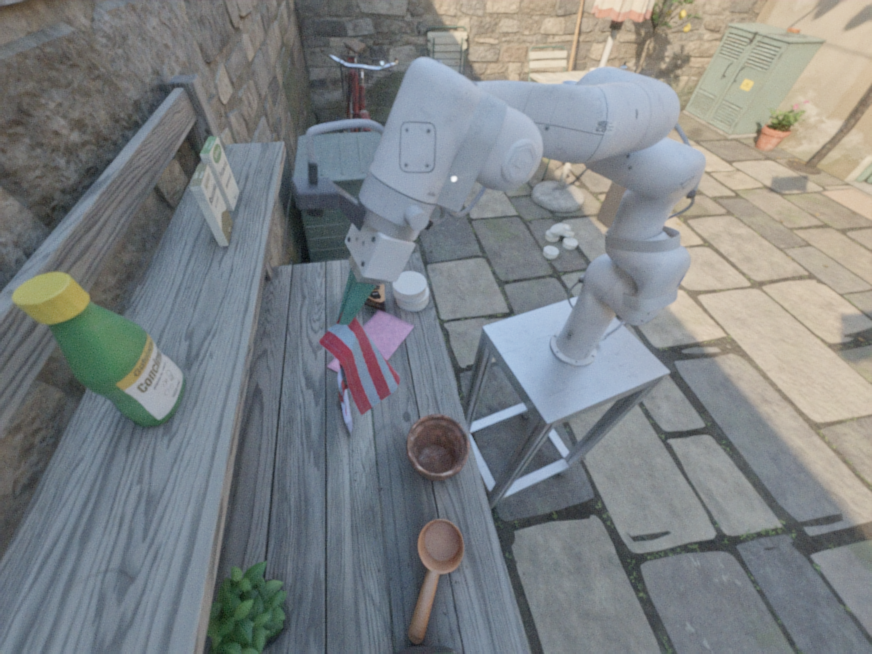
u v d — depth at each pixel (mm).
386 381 556
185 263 601
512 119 320
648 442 1704
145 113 682
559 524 1465
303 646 590
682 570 1369
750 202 3200
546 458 1642
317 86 3810
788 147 3925
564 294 2364
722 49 4104
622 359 982
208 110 810
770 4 3934
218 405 430
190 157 830
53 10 499
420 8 3474
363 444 816
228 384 450
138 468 380
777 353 2074
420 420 746
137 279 597
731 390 1904
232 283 571
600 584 1335
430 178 322
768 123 4086
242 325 514
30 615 300
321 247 1974
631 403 1067
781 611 1294
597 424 1240
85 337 315
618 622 1264
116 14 627
